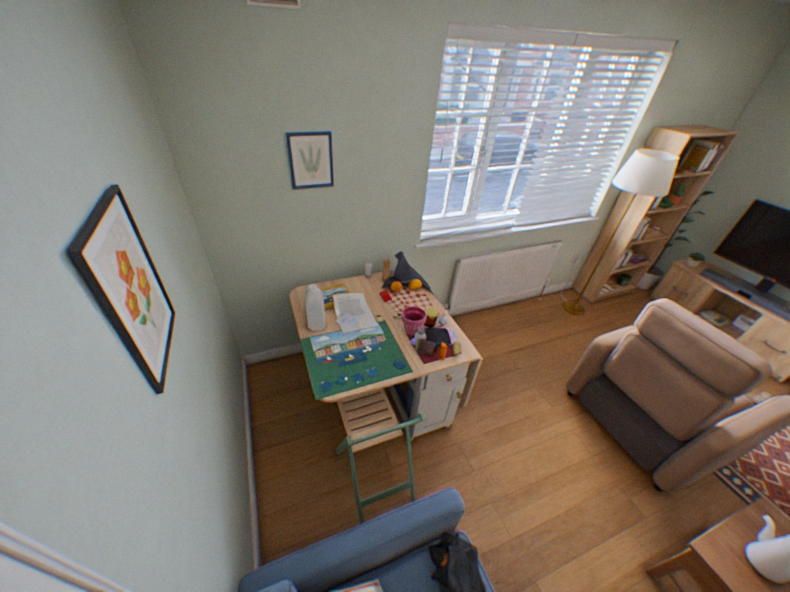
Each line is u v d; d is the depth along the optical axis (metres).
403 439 2.195
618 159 2.772
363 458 2.084
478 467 2.080
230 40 1.437
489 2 1.708
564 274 3.474
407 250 2.506
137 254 0.905
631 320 3.280
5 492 0.396
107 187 0.836
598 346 2.168
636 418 2.072
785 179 2.776
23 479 0.424
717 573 1.379
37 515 0.434
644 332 1.876
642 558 1.758
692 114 2.732
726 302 3.265
